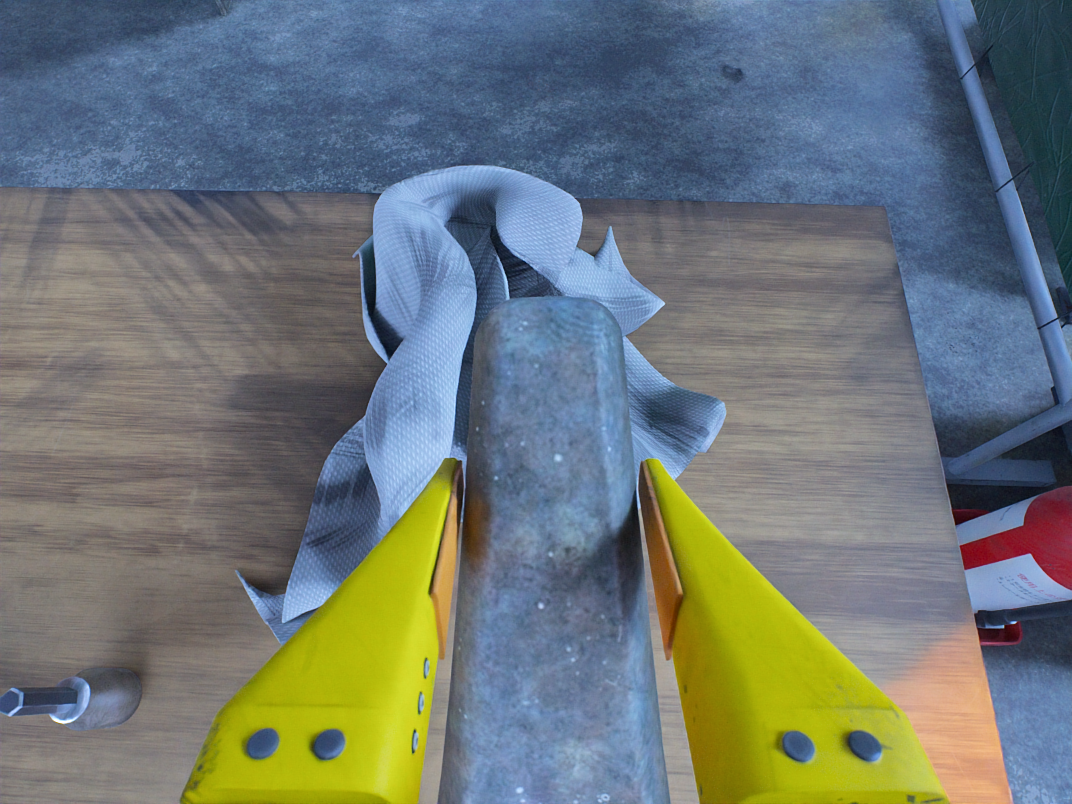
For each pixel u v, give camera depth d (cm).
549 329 14.4
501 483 14.3
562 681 14.7
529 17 165.4
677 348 34.5
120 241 37.6
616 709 14.8
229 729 9.4
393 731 9.5
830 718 9.5
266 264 36.9
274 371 34.2
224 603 29.6
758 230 37.4
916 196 141.7
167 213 38.4
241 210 38.4
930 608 29.2
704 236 37.3
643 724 15.2
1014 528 83.2
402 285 29.8
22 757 27.2
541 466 14.2
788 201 141.5
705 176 144.4
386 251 29.0
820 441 32.4
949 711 27.5
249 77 158.2
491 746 15.1
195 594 29.8
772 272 36.3
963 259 135.1
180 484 31.8
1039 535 78.7
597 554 14.3
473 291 27.5
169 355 34.7
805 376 33.8
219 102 155.0
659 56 159.4
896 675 28.1
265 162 147.4
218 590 29.8
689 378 33.8
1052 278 133.1
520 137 149.5
